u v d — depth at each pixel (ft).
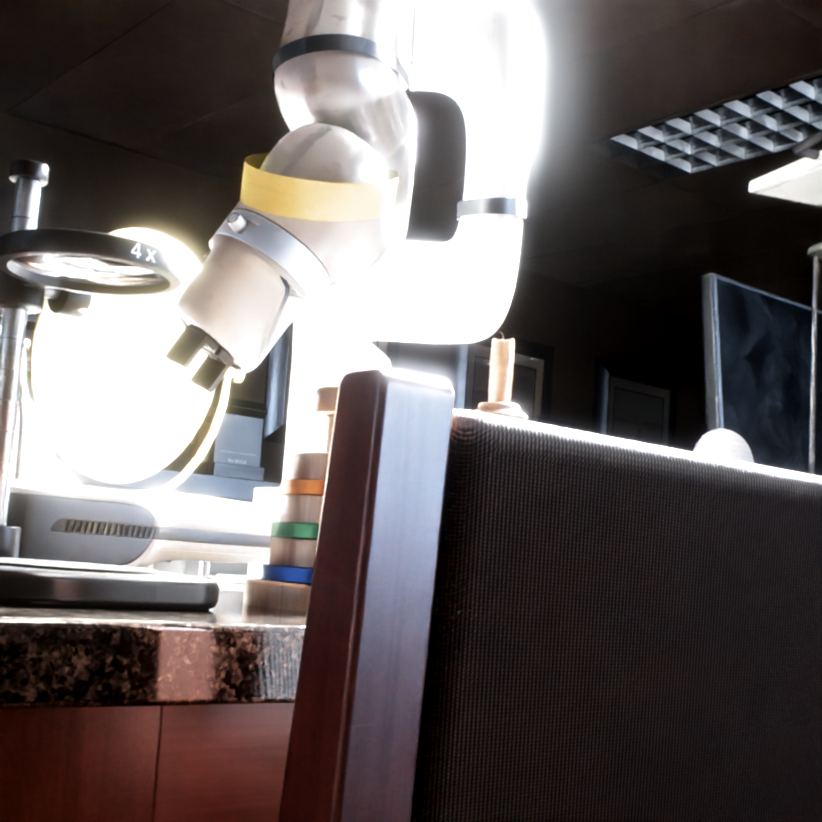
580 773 1.416
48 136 16.132
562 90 13.627
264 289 2.312
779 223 18.019
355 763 1.198
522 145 2.912
